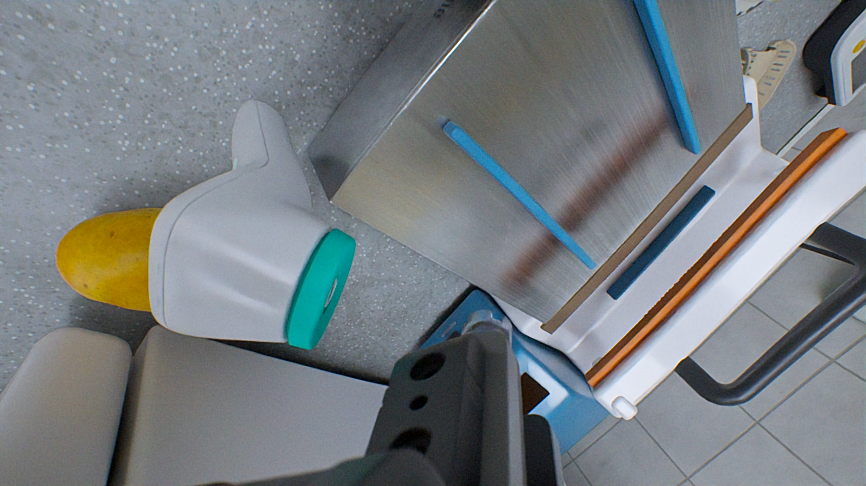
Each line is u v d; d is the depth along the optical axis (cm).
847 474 33.4
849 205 40.5
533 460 7.4
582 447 49.6
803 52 36.4
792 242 22.0
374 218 18.0
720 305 23.3
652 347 24.5
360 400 30.2
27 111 15.3
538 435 7.9
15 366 21.2
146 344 20.4
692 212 29.5
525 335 31.9
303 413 24.7
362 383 32.2
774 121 42.0
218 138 19.3
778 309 41.2
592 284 29.8
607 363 25.9
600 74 18.5
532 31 15.7
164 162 18.7
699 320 23.7
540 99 18.0
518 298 26.5
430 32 16.6
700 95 22.7
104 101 16.1
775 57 34.3
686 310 23.8
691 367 23.7
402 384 6.1
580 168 21.8
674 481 41.4
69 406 15.1
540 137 19.3
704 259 24.5
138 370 19.6
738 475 37.9
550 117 18.8
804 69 38.5
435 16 17.0
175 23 15.7
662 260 33.2
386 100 16.7
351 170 16.2
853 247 20.4
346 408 28.2
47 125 15.8
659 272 33.1
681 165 26.1
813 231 21.8
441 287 33.3
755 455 37.7
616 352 25.9
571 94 18.5
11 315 19.5
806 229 21.8
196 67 17.0
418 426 5.1
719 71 22.2
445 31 15.8
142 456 15.5
